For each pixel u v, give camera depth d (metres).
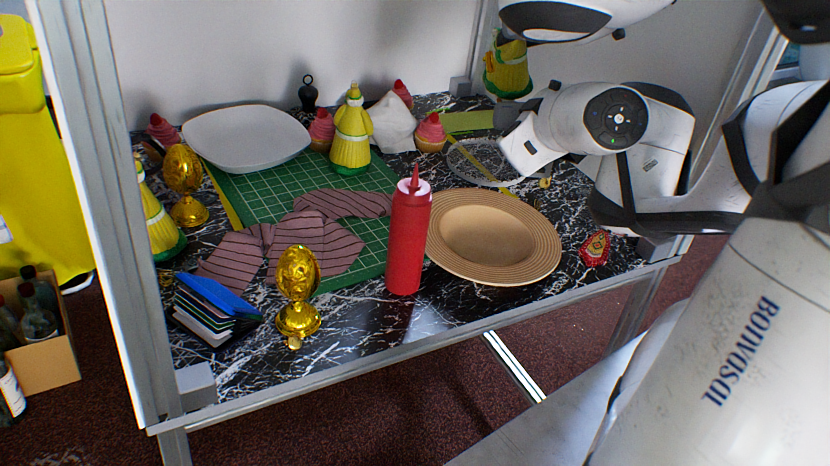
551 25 0.615
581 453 0.798
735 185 0.580
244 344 0.802
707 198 0.616
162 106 1.174
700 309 0.343
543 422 0.829
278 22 1.185
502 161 1.244
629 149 0.756
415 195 0.807
